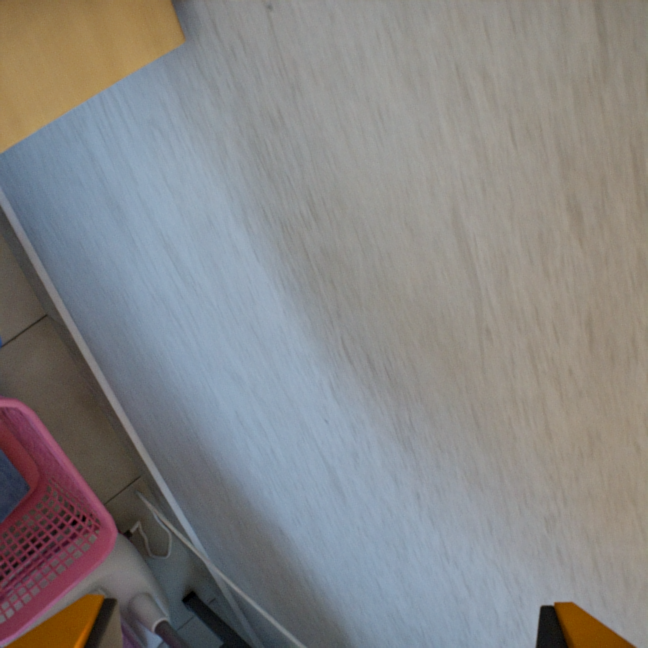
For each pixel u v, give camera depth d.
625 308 0.462
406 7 0.451
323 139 0.585
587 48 0.380
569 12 0.375
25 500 1.647
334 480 0.963
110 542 1.514
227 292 0.873
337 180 0.602
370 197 0.584
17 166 1.188
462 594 0.881
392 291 0.635
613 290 0.461
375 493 0.894
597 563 0.641
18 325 1.539
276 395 0.941
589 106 0.400
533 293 0.515
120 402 1.572
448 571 0.872
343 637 1.371
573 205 0.447
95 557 1.516
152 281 1.030
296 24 0.530
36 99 0.558
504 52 0.419
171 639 1.587
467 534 0.785
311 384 0.850
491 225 0.507
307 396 0.876
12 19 0.531
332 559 1.151
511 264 0.514
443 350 0.630
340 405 0.828
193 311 0.983
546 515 0.657
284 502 1.159
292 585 1.413
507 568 0.764
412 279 0.605
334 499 1.001
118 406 1.590
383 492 0.876
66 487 1.570
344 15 0.492
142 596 1.669
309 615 1.454
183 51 0.654
